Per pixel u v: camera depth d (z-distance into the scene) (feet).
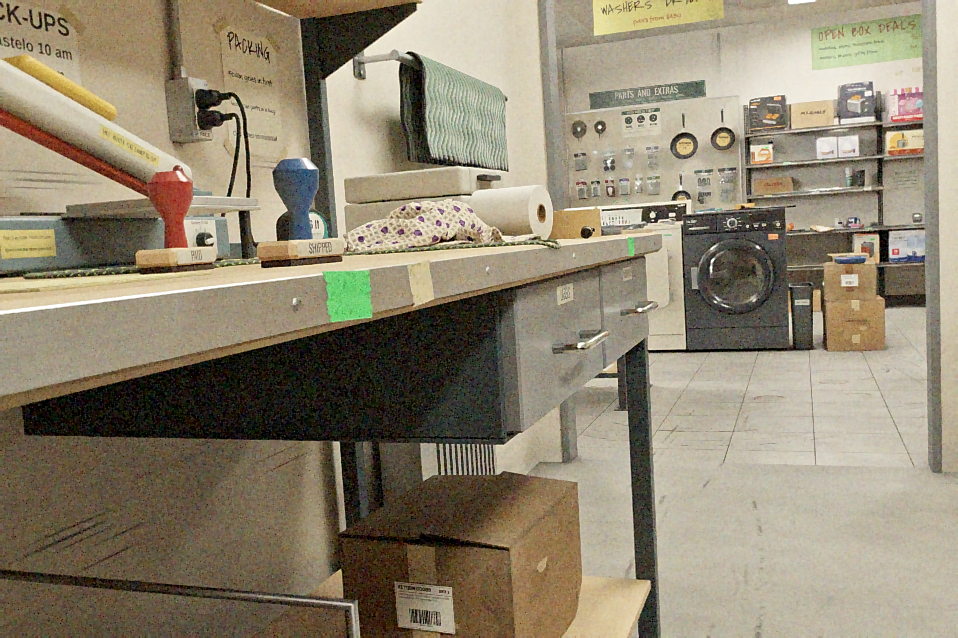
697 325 20.949
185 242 2.268
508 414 3.131
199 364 3.483
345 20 6.267
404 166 8.058
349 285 1.797
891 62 28.123
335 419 3.309
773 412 14.013
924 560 7.713
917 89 26.772
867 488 9.828
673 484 10.441
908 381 15.856
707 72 29.976
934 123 9.867
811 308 20.282
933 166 9.918
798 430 12.728
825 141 27.712
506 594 4.464
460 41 9.486
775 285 20.286
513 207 4.305
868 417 13.262
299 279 1.621
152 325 1.252
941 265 10.036
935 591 7.075
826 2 27.125
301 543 6.261
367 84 7.408
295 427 3.370
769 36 29.215
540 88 11.320
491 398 3.094
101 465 4.508
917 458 10.913
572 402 11.875
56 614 4.215
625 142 31.048
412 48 8.295
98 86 4.556
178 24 5.054
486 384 3.095
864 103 27.323
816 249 29.463
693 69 30.114
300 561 6.242
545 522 4.933
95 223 3.568
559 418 11.723
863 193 28.807
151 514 4.841
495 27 10.604
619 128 31.062
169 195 2.214
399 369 3.199
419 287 2.125
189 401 3.518
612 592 5.764
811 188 29.306
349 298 1.796
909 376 16.326
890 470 10.456
